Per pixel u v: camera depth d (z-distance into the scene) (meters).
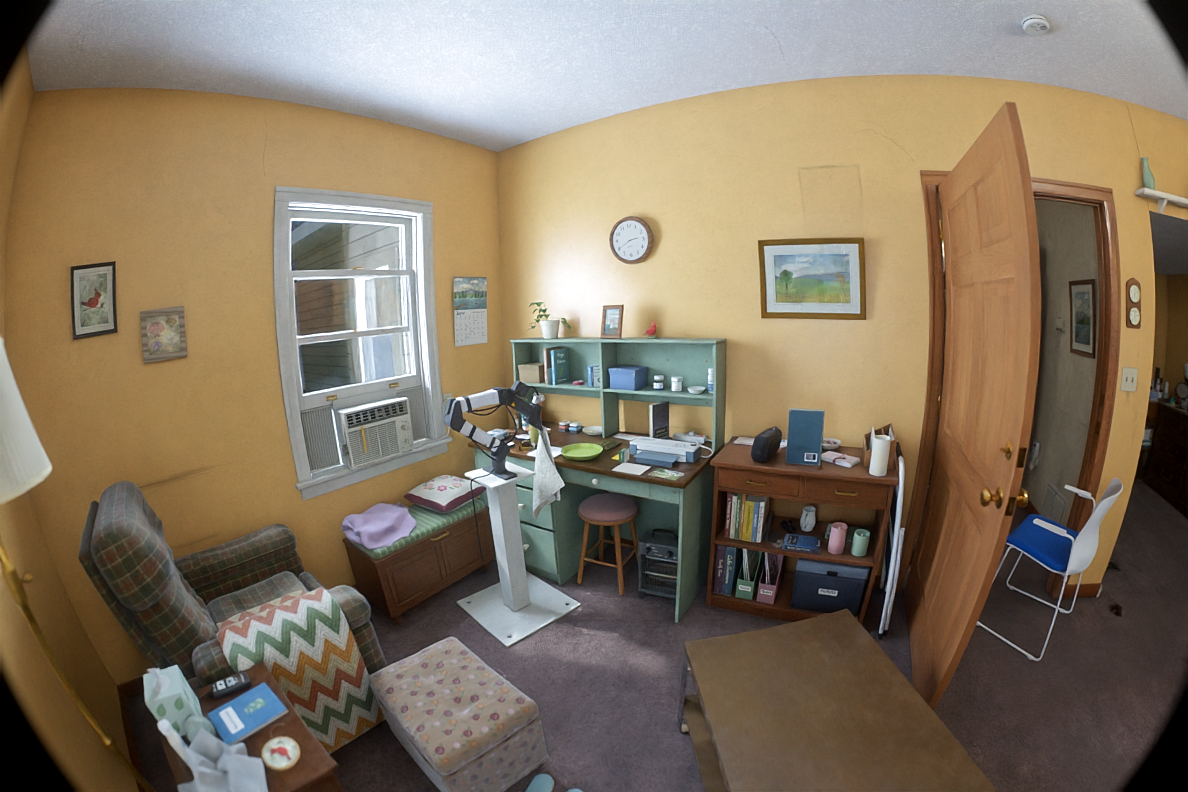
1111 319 1.036
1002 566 1.695
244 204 1.436
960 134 1.347
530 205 2.697
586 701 1.420
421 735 0.860
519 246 2.794
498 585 2.227
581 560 2.231
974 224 1.083
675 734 1.226
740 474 1.816
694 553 1.977
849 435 1.899
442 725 0.905
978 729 0.826
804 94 1.718
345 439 1.960
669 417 2.412
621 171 2.325
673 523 2.425
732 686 0.997
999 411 0.932
